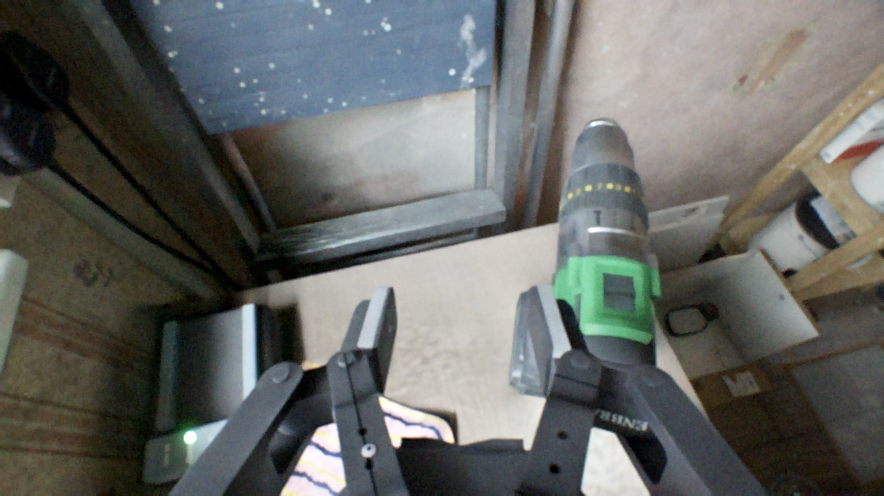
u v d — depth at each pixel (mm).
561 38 515
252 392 118
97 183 427
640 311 222
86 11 345
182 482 96
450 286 480
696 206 1144
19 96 302
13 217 322
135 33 389
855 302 1309
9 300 270
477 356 441
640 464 115
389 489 86
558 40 516
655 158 918
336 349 447
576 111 730
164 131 440
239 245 595
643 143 859
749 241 1275
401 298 474
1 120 267
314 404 123
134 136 513
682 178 1022
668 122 818
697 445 98
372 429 100
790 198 1289
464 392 423
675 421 104
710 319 1245
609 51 634
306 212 794
